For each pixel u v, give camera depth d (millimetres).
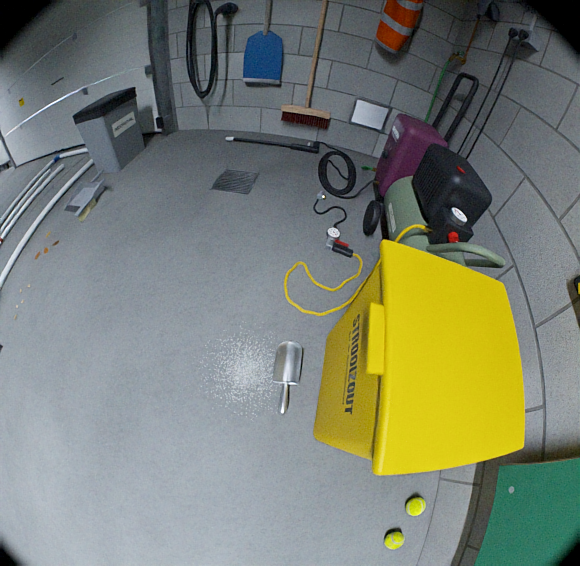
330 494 501
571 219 235
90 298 690
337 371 513
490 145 515
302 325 741
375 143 1292
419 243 585
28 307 614
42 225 841
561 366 247
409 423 234
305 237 920
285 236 911
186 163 1128
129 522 362
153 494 435
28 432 387
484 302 337
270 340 707
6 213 845
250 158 1184
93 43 501
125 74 842
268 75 963
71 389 525
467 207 483
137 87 962
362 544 411
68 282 705
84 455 434
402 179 747
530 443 260
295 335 723
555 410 226
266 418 597
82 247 794
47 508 258
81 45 462
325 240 924
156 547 337
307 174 1149
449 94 612
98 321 656
